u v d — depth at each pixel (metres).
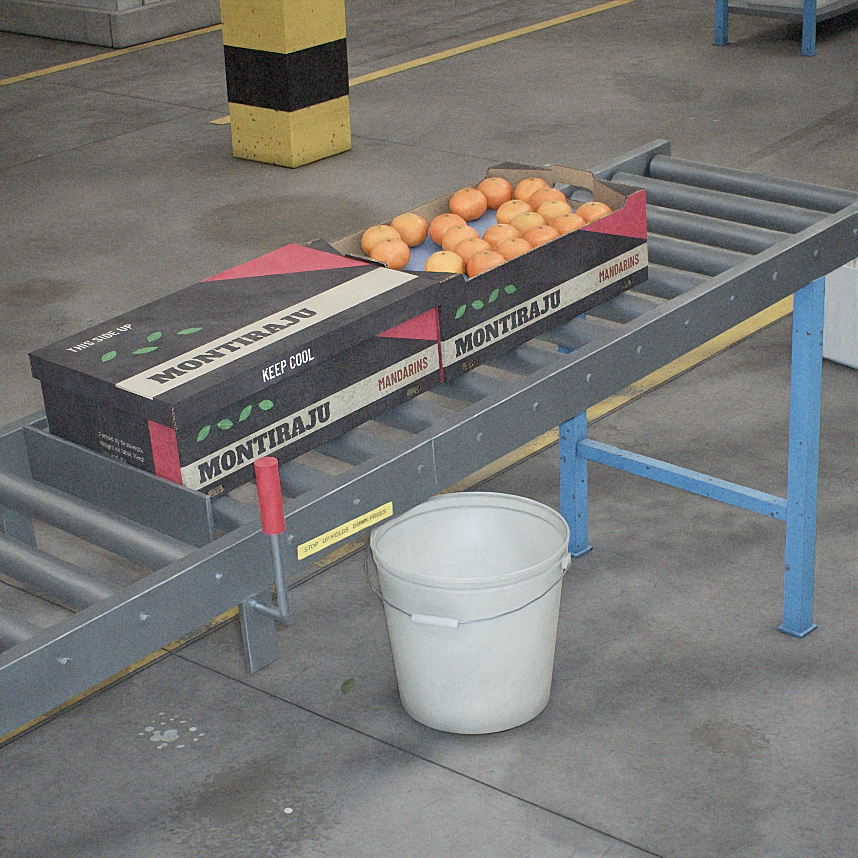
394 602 3.387
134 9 8.834
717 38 8.409
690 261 3.439
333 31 6.855
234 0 6.779
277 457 2.768
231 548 2.553
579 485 4.002
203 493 2.627
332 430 2.837
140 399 2.639
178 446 2.630
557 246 3.111
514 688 3.411
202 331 2.815
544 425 2.980
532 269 3.078
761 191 3.750
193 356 2.734
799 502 3.613
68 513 2.716
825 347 4.975
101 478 2.773
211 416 2.656
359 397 2.863
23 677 2.346
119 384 2.666
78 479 2.816
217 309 2.888
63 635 2.378
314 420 2.805
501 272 3.025
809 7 8.079
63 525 2.726
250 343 2.761
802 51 8.166
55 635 2.378
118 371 2.707
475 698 3.401
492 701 3.408
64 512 2.722
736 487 3.732
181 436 2.625
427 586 3.308
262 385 2.704
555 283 3.129
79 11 8.911
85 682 2.421
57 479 2.856
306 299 2.897
